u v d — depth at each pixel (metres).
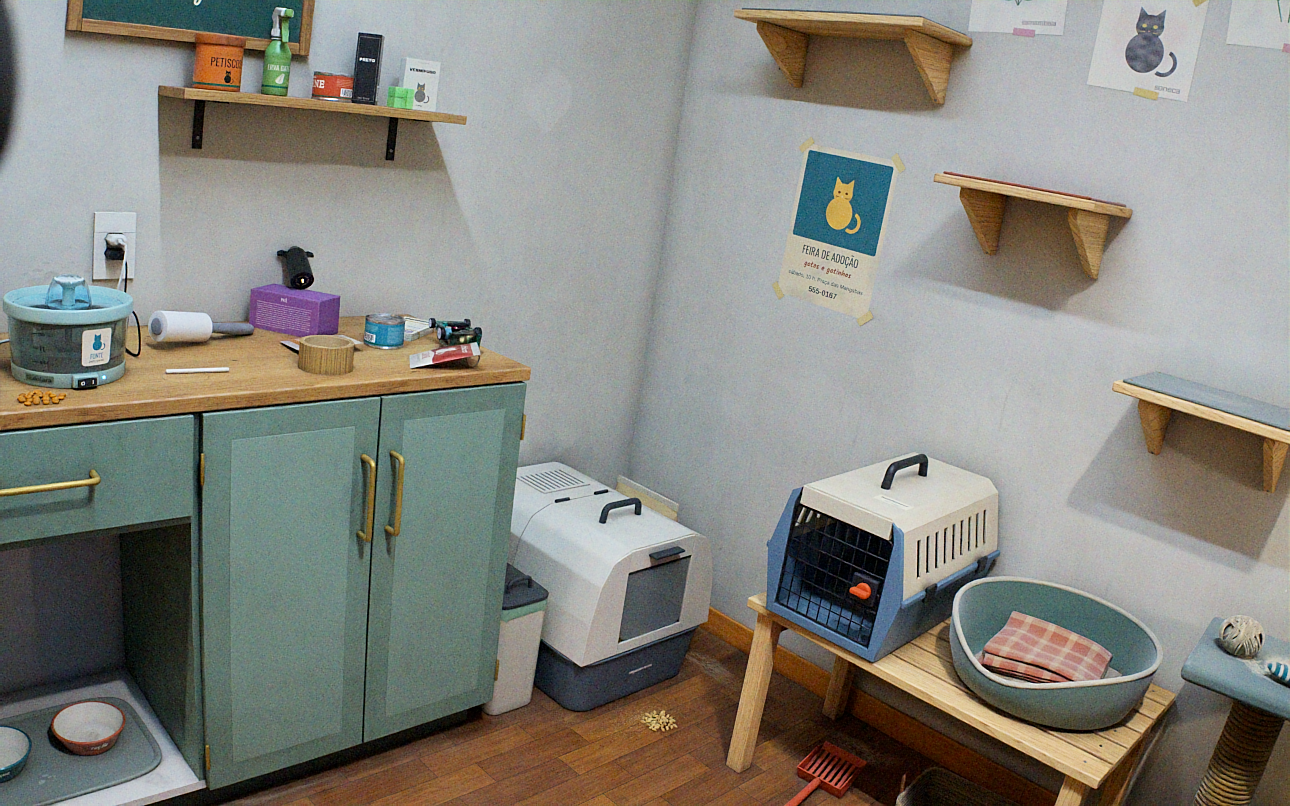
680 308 2.572
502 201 2.211
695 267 2.525
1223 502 1.637
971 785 1.838
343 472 1.587
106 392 1.331
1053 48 1.808
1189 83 1.627
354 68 1.791
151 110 1.621
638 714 2.141
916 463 1.865
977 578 1.935
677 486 2.623
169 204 1.691
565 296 2.420
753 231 2.382
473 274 2.211
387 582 1.710
